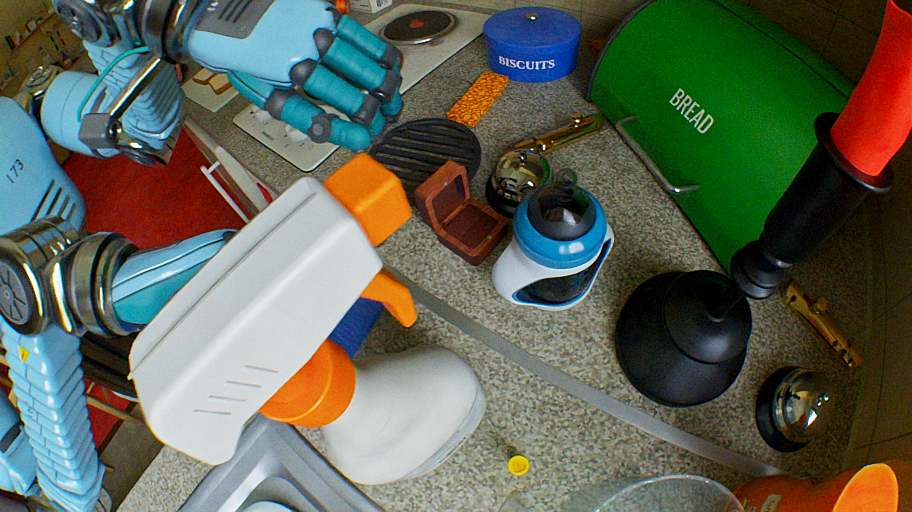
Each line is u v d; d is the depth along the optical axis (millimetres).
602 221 260
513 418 266
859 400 192
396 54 192
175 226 1639
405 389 144
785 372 234
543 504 216
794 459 186
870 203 317
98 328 122
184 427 56
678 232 360
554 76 547
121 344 390
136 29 132
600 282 337
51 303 106
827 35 375
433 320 331
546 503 216
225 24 144
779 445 195
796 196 130
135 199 1848
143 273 140
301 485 230
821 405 177
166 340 59
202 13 143
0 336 168
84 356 336
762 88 284
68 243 139
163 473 218
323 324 80
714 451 216
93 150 328
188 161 2008
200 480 221
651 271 336
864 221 318
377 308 331
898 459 96
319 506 219
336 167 479
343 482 232
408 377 152
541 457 242
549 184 284
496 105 526
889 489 63
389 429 132
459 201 388
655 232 364
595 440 245
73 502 95
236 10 147
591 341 301
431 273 363
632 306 298
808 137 241
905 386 137
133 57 175
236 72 154
